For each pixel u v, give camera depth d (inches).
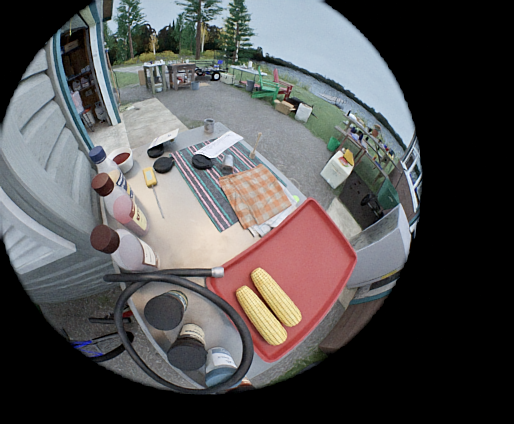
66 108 10.11
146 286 9.43
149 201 14.83
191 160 18.82
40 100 5.09
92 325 19.81
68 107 10.60
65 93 9.14
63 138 10.27
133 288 7.10
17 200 3.08
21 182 3.14
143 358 16.50
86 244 10.02
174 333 6.97
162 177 17.05
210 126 22.66
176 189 16.04
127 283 7.99
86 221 10.05
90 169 16.37
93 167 17.83
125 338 4.69
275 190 15.47
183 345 4.01
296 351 16.87
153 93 139.13
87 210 11.73
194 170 17.71
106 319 11.50
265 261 11.24
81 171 13.25
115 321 5.29
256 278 9.34
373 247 21.30
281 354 4.51
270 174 16.48
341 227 47.86
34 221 4.65
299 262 10.93
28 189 3.73
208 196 15.41
